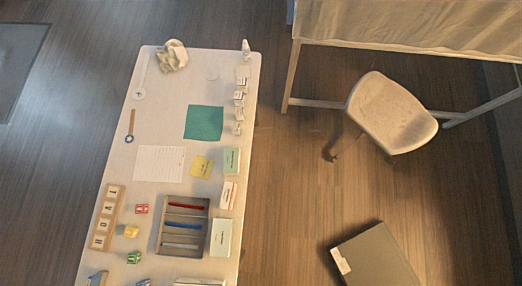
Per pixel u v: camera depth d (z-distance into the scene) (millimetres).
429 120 1164
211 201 764
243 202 761
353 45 915
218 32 1903
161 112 863
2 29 1965
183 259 712
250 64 918
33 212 1494
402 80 1743
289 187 1520
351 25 787
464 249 1387
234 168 745
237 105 840
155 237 732
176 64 910
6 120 1698
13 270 1387
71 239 1441
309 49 1838
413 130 1161
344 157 1574
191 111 861
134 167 802
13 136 1660
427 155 1568
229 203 693
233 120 848
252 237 1433
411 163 1553
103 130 1662
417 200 1481
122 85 1770
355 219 1454
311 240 1422
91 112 1706
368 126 1187
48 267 1392
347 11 740
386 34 813
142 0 2027
